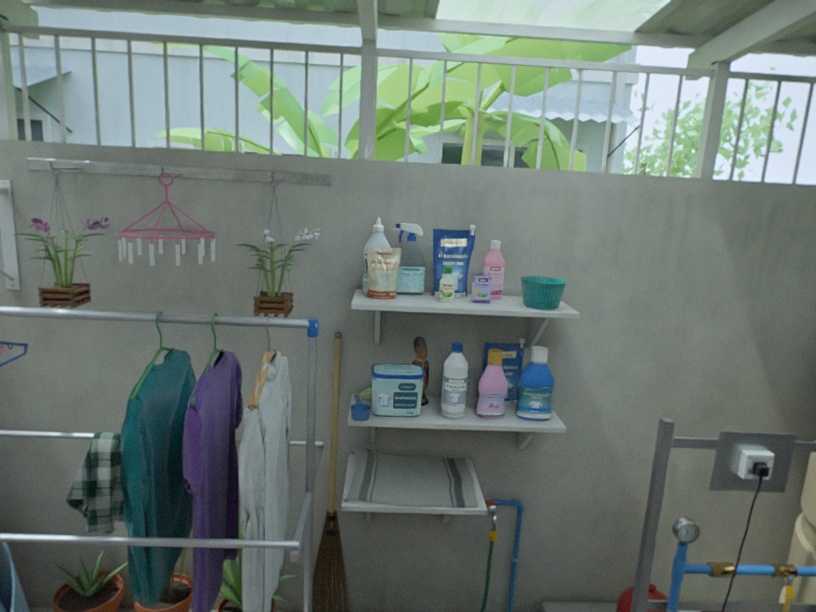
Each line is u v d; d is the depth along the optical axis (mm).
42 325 2222
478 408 2146
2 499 2368
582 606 2533
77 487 1878
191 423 1409
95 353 2253
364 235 2193
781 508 2504
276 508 1797
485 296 2087
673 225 2227
